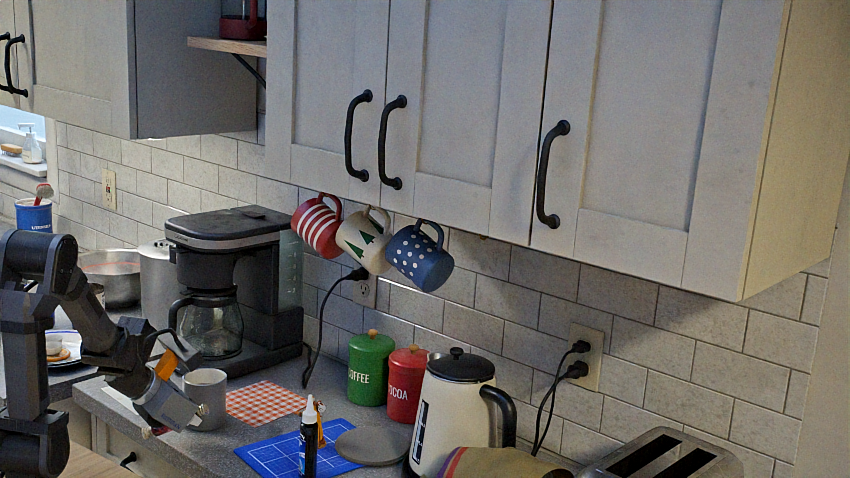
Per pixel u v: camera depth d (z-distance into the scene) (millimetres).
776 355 1385
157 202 2477
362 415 1799
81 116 2004
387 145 1396
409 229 1542
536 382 1700
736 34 1012
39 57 2103
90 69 1962
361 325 2001
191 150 2330
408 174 1376
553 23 1166
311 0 1471
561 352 1651
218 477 1547
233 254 1870
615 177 1149
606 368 1591
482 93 1269
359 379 1827
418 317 1880
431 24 1311
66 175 2790
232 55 2034
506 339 1731
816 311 1335
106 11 1884
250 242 1866
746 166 1027
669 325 1497
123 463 1777
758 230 1061
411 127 1357
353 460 1605
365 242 1585
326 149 1502
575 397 1645
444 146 1330
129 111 1873
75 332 2068
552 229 1215
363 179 1438
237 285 1950
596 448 1632
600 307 1580
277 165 1581
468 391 1473
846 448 1342
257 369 1960
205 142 2284
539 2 1175
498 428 1785
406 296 1893
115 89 1893
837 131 1203
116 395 1819
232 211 2007
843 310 1313
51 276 1201
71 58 2008
